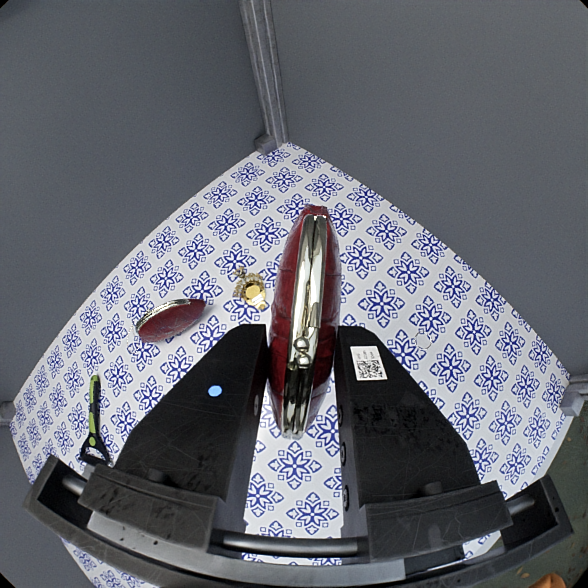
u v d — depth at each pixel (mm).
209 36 274
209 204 517
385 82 274
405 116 299
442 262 423
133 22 181
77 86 198
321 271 86
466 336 371
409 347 377
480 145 242
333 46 273
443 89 222
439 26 155
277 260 452
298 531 285
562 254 228
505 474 271
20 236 261
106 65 206
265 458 335
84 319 448
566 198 182
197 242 483
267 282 438
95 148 289
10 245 251
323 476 318
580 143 128
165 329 366
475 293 396
